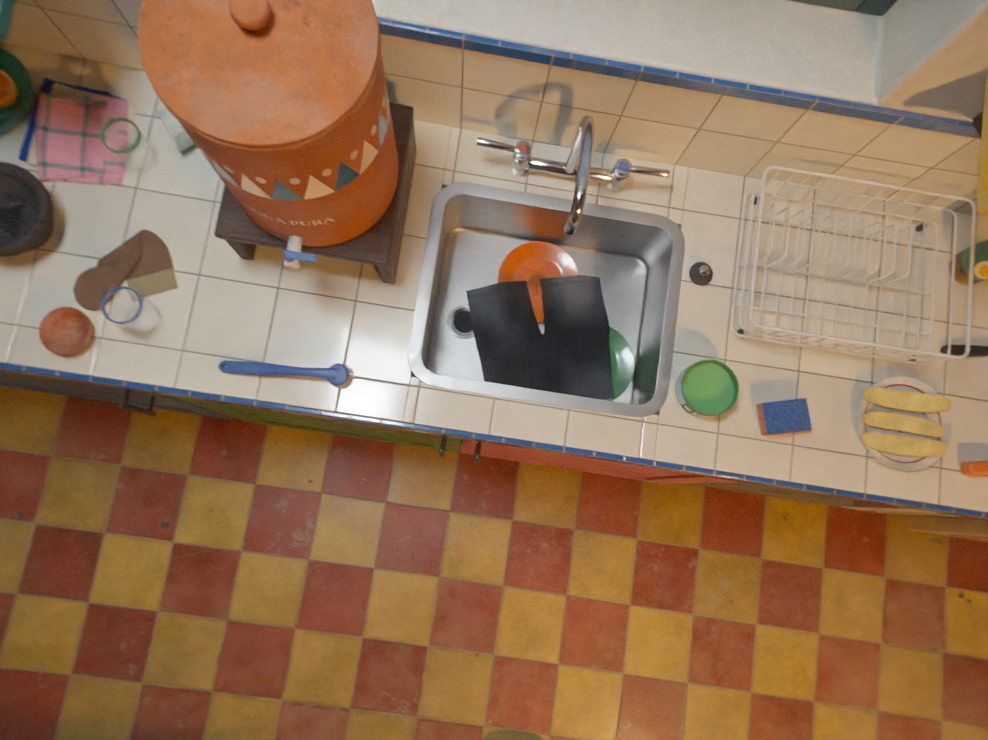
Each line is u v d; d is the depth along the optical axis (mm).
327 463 2258
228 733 2122
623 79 1251
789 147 1391
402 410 1400
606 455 1416
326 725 2145
